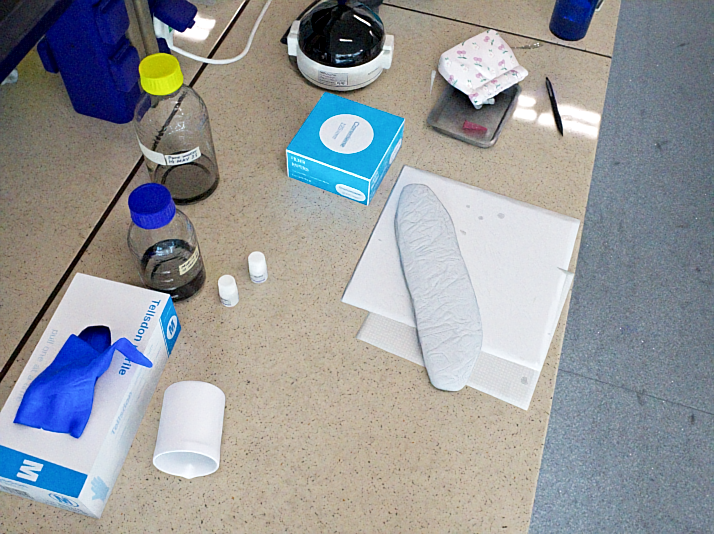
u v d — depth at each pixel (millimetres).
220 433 829
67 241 1024
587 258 2146
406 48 1285
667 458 1807
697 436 1843
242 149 1135
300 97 1205
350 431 883
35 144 1125
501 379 928
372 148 1059
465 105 1206
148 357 856
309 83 1225
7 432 777
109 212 1056
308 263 1019
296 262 1019
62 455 765
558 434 1833
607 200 2275
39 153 1115
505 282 1012
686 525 1714
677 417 1870
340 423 888
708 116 2510
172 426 801
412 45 1290
